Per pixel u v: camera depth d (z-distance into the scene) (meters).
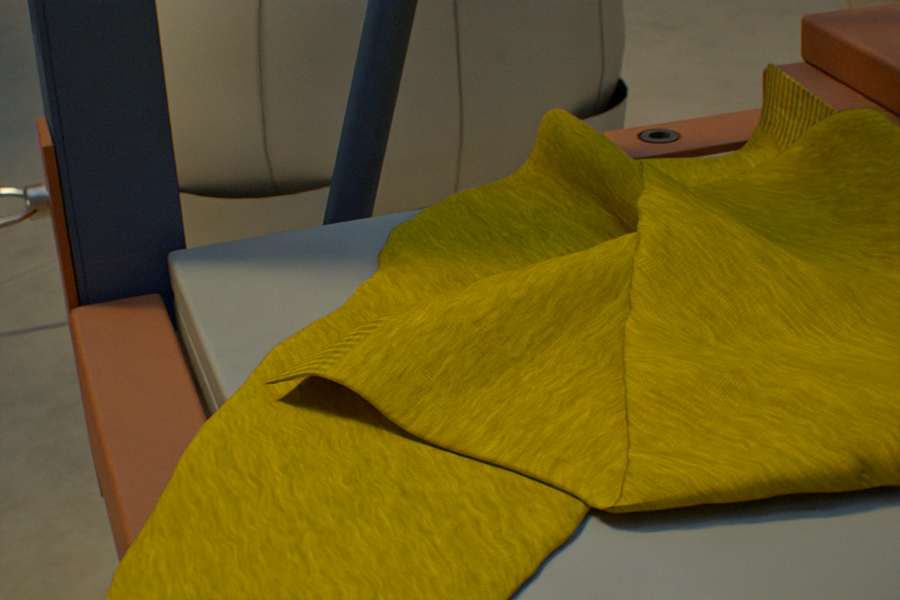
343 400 0.359
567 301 0.371
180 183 0.988
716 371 0.337
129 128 0.432
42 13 0.413
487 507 0.319
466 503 0.320
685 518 0.316
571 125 0.452
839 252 0.409
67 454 1.079
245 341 0.393
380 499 0.323
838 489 0.315
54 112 0.424
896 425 0.315
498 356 0.360
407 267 0.414
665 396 0.335
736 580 0.297
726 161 0.474
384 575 0.299
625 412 0.344
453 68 0.988
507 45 1.004
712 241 0.383
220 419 0.357
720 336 0.368
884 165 0.410
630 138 0.492
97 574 0.953
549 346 0.364
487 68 1.002
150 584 0.322
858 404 0.320
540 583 0.300
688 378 0.337
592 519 0.317
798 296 0.375
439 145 1.005
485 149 1.027
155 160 0.437
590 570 0.302
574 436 0.335
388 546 0.308
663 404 0.334
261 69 0.947
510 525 0.313
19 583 0.947
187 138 0.969
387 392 0.346
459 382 0.353
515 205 0.453
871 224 0.411
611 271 0.378
